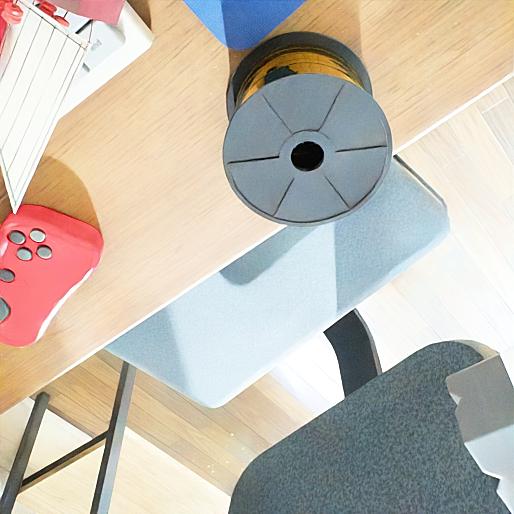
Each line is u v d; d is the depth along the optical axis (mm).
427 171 1214
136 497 1378
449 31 313
